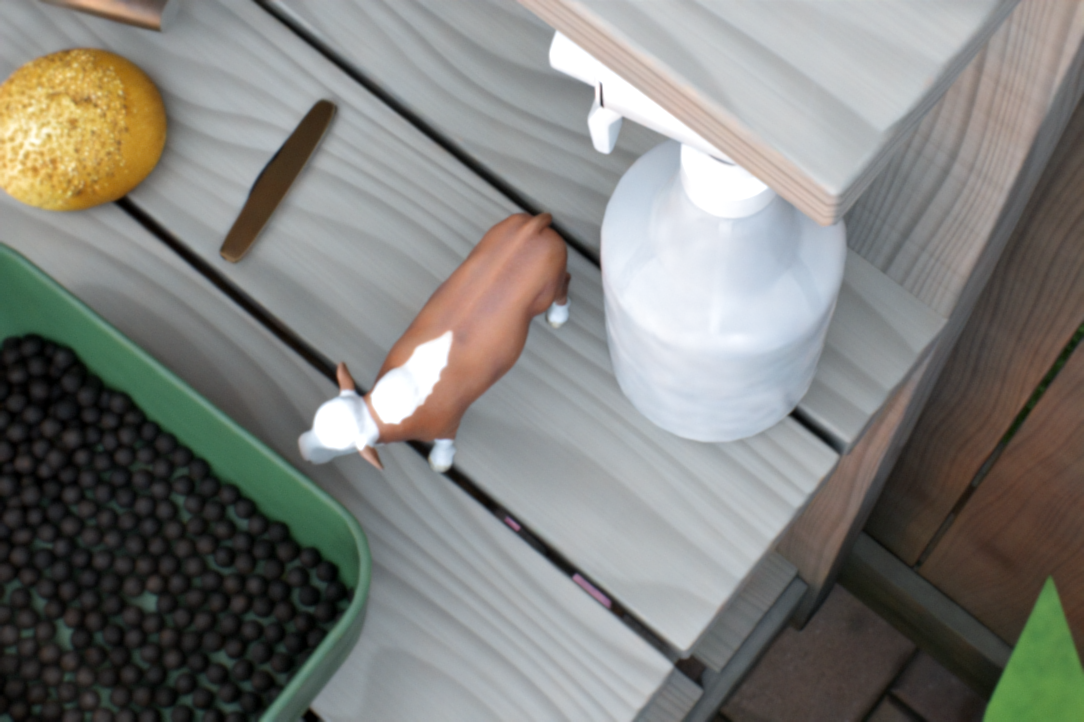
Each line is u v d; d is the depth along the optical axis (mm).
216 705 743
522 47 849
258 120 837
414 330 733
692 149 603
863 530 1498
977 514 1255
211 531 768
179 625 748
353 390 719
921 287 793
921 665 1595
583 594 762
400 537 771
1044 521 1171
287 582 756
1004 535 1251
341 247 815
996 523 1242
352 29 853
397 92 842
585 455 783
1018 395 1034
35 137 796
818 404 790
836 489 1148
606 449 784
